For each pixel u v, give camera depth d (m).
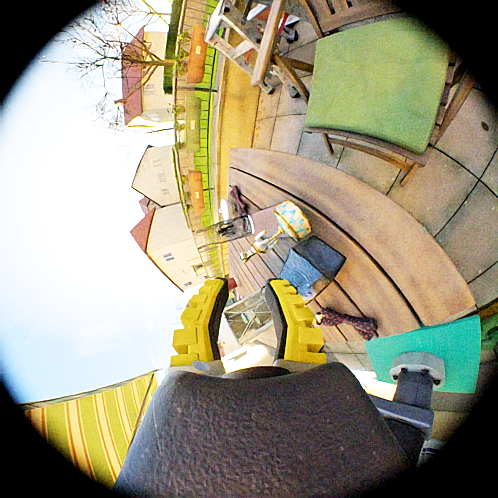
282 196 0.225
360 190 0.093
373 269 0.099
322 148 0.525
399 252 0.062
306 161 0.145
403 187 0.200
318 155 0.578
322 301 0.199
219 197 1.446
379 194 0.072
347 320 0.132
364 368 0.372
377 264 0.098
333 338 0.174
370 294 0.103
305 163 0.149
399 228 0.059
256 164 0.256
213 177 1.316
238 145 1.051
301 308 0.054
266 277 0.405
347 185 0.107
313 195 0.162
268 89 0.455
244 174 0.320
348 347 0.620
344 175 0.104
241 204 0.356
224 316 0.302
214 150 1.015
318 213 0.169
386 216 0.072
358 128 0.126
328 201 0.142
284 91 0.425
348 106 0.102
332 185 0.126
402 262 0.059
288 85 0.295
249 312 0.321
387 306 0.074
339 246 0.146
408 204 0.201
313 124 0.229
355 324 0.112
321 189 0.145
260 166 0.246
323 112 0.172
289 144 0.726
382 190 0.316
